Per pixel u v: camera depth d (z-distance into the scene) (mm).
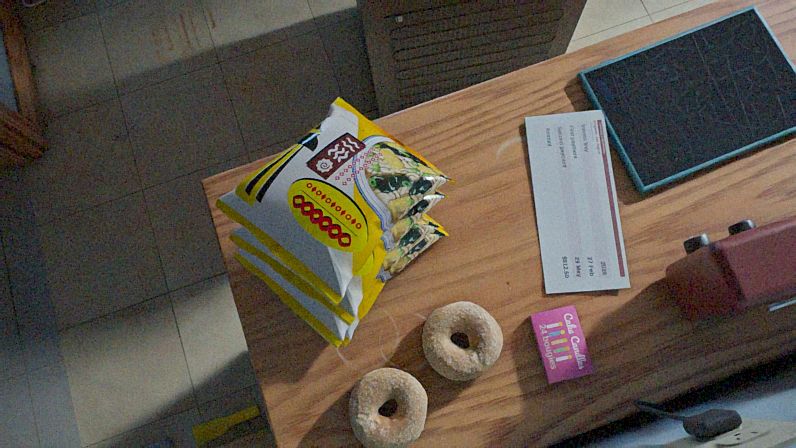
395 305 675
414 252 659
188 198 1634
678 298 644
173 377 1513
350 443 639
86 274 1591
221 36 1760
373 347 664
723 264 547
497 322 666
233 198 530
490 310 669
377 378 631
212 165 1657
